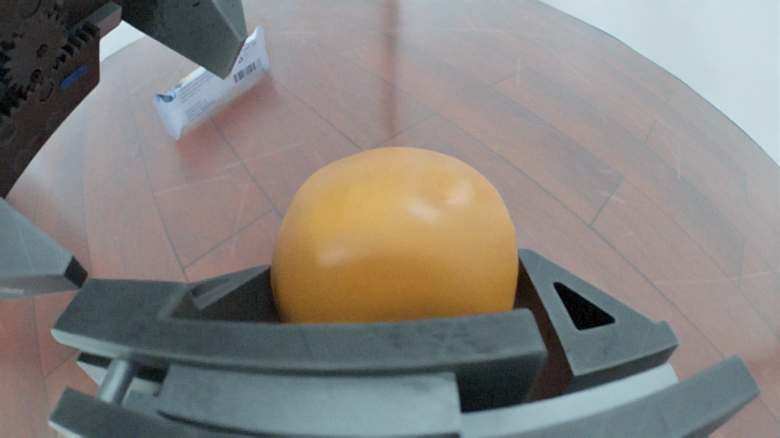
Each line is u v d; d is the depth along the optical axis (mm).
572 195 262
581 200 259
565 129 315
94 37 60
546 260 89
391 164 73
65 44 53
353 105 326
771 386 140
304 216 71
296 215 74
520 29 474
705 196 269
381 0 533
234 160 282
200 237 234
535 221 246
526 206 254
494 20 489
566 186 268
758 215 256
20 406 129
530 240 236
